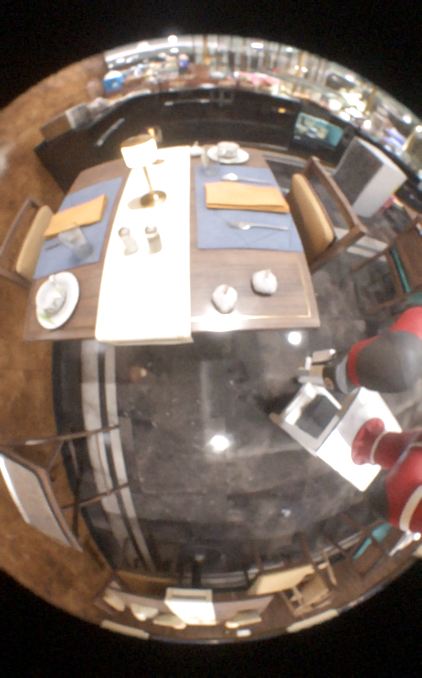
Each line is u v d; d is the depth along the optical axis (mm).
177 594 300
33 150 401
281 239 476
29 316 452
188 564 859
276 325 439
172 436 1102
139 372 1166
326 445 494
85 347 1193
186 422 1116
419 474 136
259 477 1047
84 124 476
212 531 964
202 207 495
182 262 465
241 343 1189
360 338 1185
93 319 446
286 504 996
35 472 385
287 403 1126
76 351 1189
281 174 1469
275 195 492
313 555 824
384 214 1445
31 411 806
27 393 803
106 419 1117
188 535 956
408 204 1465
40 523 326
